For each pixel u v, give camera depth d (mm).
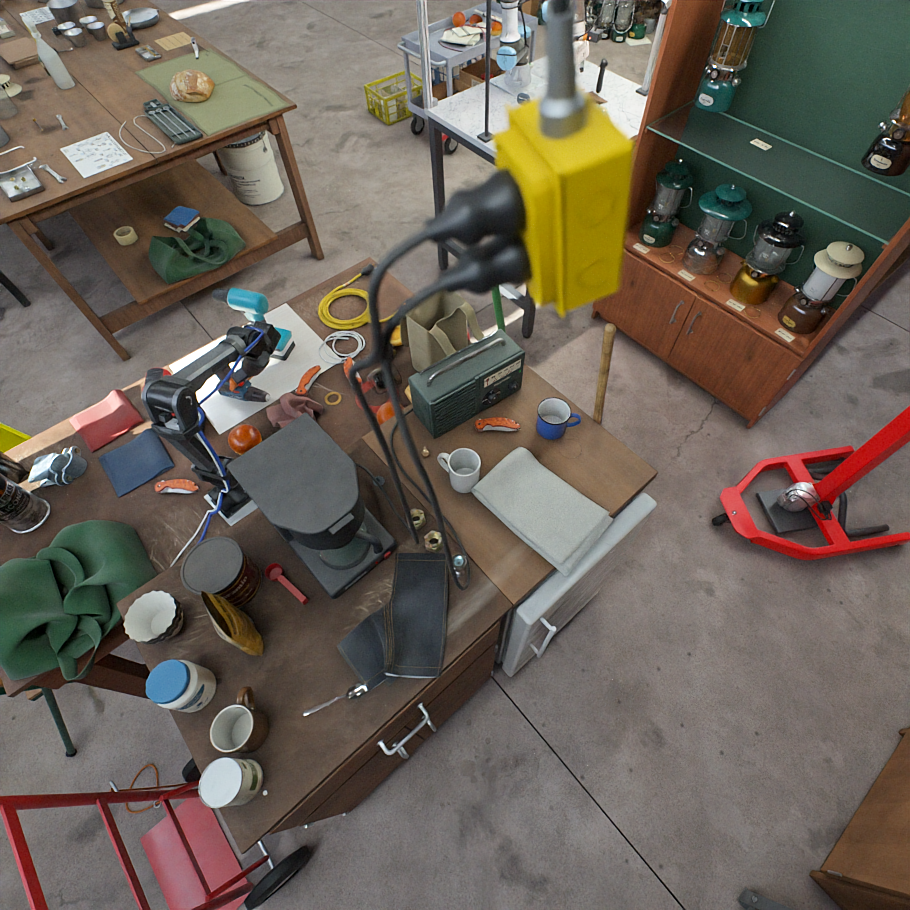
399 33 4922
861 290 1814
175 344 2842
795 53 1804
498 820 1700
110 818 1227
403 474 1363
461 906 1588
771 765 1770
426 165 3733
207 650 1137
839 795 1723
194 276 2741
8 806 990
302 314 1823
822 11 1689
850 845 1531
